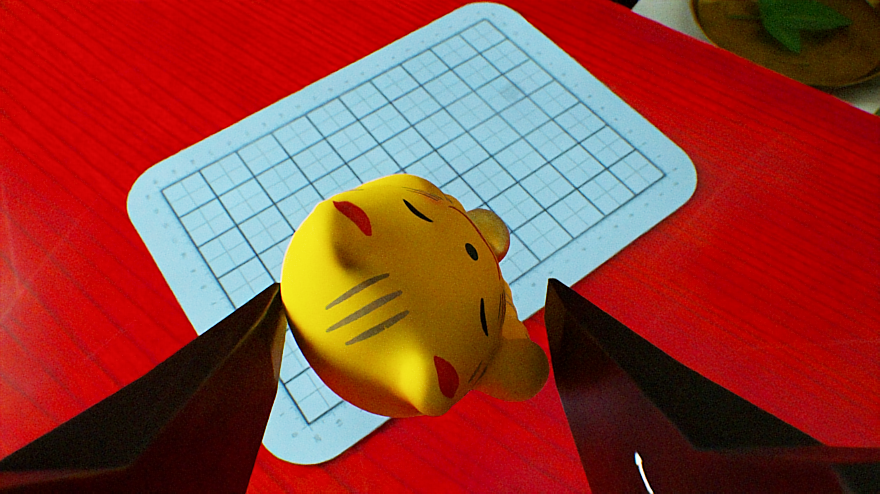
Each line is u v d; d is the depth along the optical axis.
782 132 0.393
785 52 0.568
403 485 0.289
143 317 0.333
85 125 0.401
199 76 0.422
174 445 0.080
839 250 0.350
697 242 0.353
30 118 0.404
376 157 0.383
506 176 0.375
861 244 0.352
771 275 0.342
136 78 0.421
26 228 0.362
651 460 0.084
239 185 0.373
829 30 0.582
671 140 0.391
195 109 0.407
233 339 0.100
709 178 0.376
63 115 0.405
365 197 0.111
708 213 0.363
